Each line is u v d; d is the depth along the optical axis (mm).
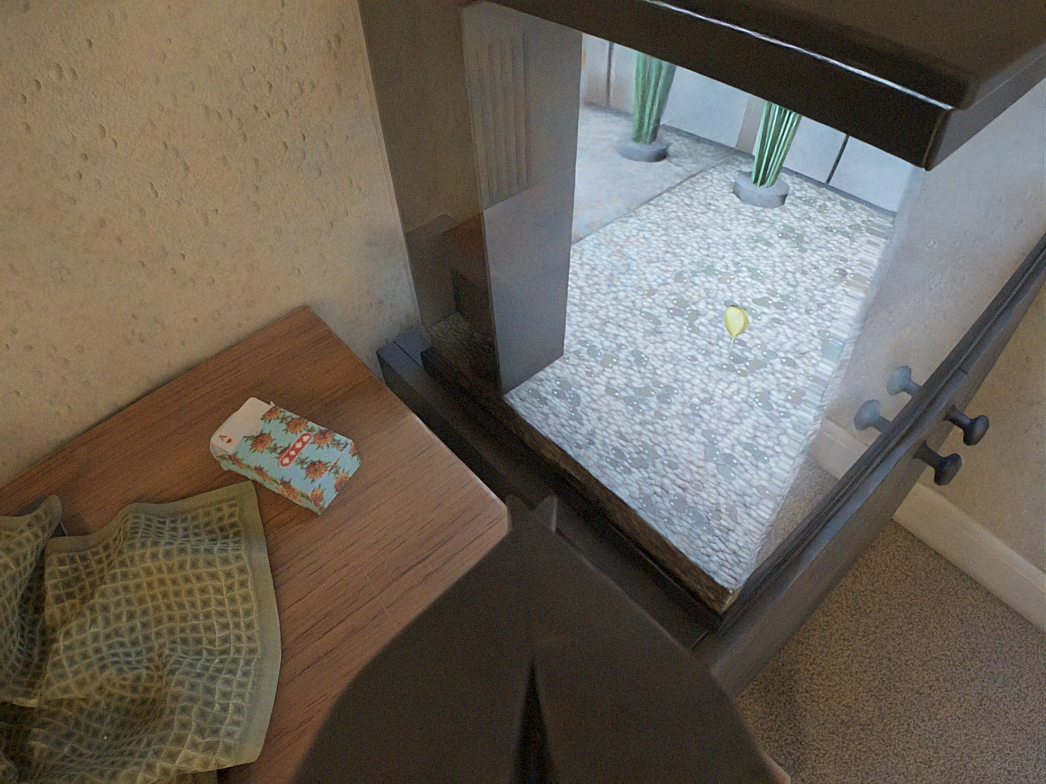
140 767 242
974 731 947
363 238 504
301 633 316
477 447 488
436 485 372
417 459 384
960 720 962
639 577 415
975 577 1120
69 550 336
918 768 921
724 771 55
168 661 291
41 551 330
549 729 61
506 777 55
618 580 414
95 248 366
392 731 60
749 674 766
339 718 61
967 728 952
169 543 326
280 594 330
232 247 432
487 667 71
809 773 936
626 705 64
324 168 447
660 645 74
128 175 357
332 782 53
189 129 367
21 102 293
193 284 427
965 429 573
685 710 63
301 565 341
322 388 424
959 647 1045
